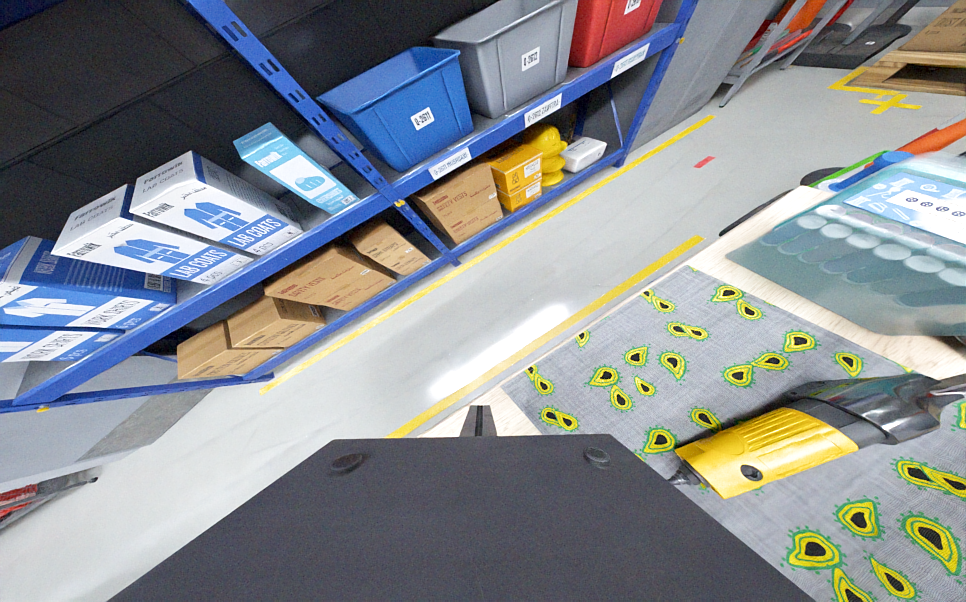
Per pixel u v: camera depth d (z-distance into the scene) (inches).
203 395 52.45
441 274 54.38
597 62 32.00
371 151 31.02
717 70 49.11
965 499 6.00
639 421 8.22
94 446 42.49
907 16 57.45
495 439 2.23
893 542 5.94
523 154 40.12
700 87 50.98
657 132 57.24
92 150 23.39
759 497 6.79
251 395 50.52
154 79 22.02
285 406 47.40
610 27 28.77
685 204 48.44
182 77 22.73
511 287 48.52
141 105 22.78
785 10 57.04
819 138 48.60
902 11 54.43
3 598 42.07
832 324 8.32
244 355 41.87
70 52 19.02
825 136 48.50
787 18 43.30
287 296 35.89
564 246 50.32
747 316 8.99
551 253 50.23
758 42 56.60
